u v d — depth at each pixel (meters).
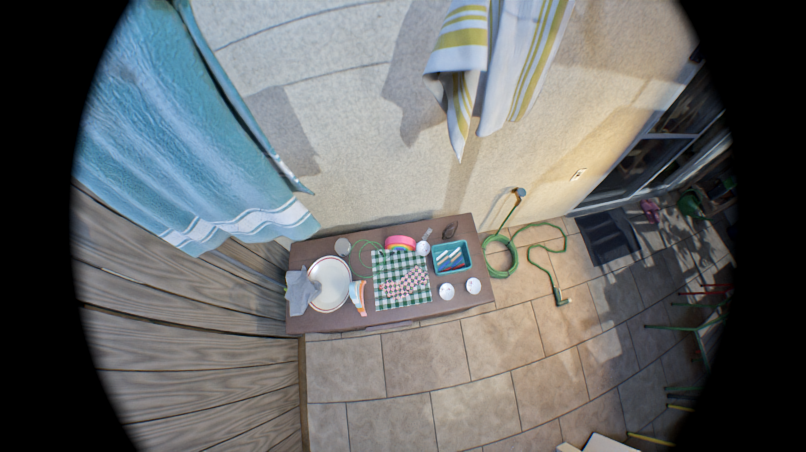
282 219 0.324
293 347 1.307
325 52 0.493
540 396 1.177
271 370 1.023
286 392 1.102
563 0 0.251
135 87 0.122
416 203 1.198
